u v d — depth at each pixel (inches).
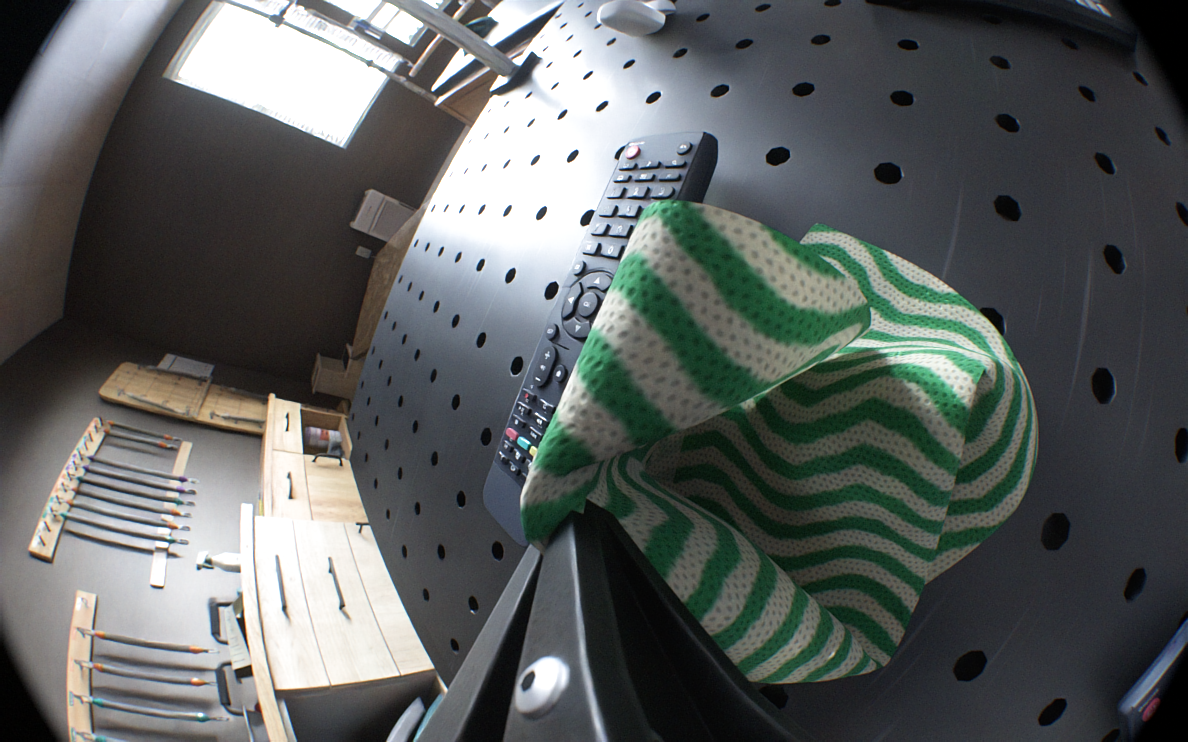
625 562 2.09
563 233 8.95
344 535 36.62
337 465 54.70
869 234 4.41
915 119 3.88
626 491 3.29
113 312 46.47
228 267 71.75
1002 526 2.59
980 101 2.97
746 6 6.61
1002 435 2.43
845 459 3.39
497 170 12.66
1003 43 2.24
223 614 27.84
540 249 9.42
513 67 14.62
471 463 9.38
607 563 2.04
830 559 3.84
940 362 2.56
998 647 2.06
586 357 2.09
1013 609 2.12
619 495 3.12
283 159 70.57
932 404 2.49
